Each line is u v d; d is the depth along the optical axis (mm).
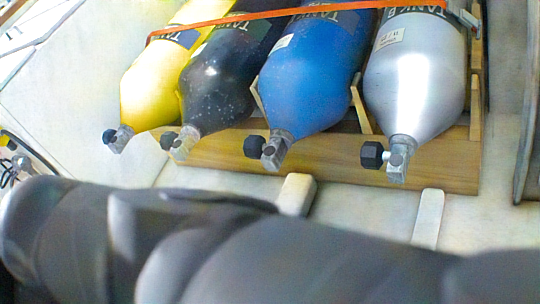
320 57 686
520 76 894
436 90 568
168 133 807
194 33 989
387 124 600
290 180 958
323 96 684
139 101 898
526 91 565
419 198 853
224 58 802
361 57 766
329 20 741
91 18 967
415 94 571
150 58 925
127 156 1131
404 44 598
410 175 829
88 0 948
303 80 677
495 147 849
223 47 819
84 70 972
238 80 798
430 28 610
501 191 775
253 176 1090
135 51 1120
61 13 922
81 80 968
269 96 707
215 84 786
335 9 727
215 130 828
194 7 1036
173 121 993
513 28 923
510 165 803
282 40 743
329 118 715
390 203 876
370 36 815
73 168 969
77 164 980
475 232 746
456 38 619
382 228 844
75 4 924
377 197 899
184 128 794
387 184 891
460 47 617
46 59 866
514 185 733
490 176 809
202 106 790
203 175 1168
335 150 862
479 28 632
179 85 832
